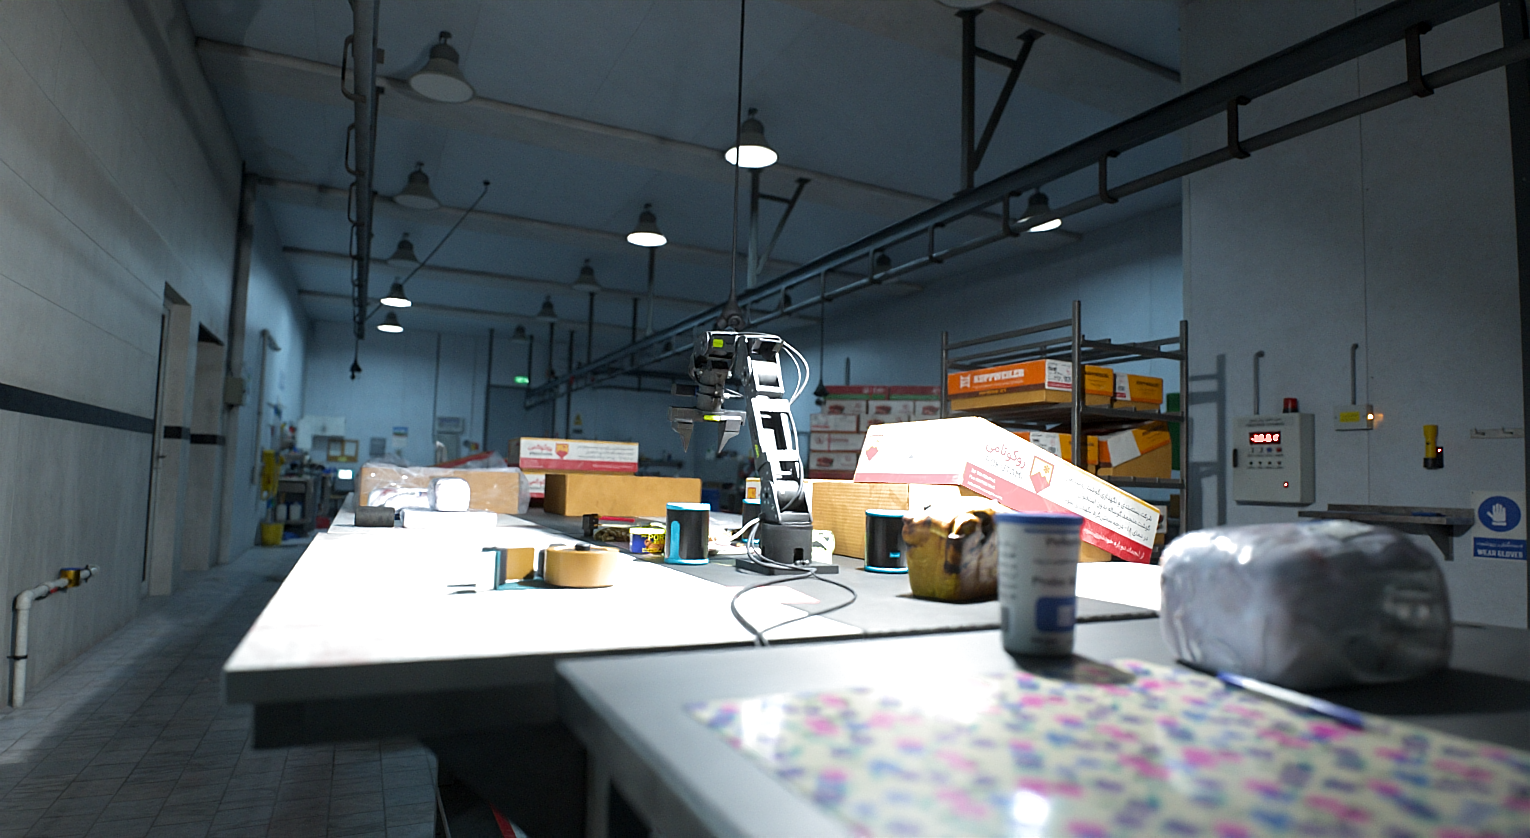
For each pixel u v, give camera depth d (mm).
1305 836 369
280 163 7955
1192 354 4758
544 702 733
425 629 802
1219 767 463
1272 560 682
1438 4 2686
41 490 3419
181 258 5692
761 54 5692
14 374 3074
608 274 12100
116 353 4356
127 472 4704
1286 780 443
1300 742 513
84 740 2805
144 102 4517
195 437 7474
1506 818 389
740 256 10790
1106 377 3386
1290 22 4312
